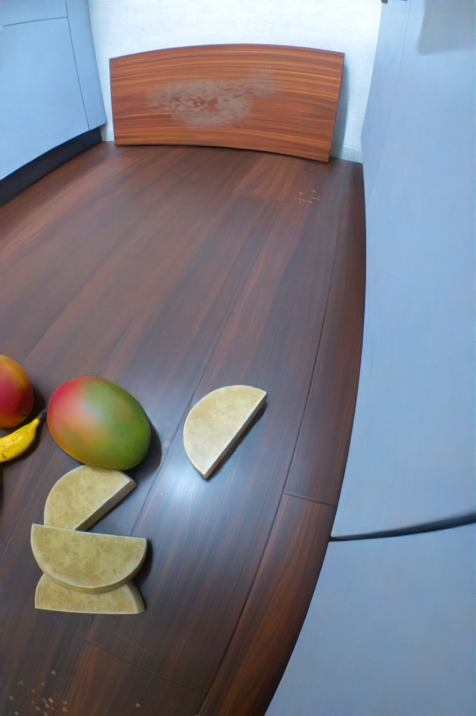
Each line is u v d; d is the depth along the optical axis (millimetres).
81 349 481
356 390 432
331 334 494
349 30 602
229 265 599
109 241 668
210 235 666
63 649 220
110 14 693
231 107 930
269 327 503
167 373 453
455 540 77
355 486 214
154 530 324
